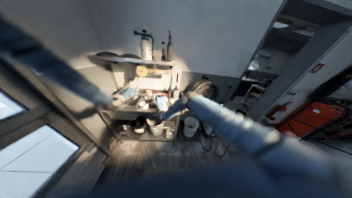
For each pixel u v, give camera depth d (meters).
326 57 1.041
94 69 0.845
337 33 0.894
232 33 0.866
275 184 0.114
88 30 0.743
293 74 1.256
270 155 0.141
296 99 1.515
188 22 0.803
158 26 0.814
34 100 0.433
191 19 0.789
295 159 0.122
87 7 0.702
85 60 0.743
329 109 1.297
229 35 0.877
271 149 0.145
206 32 0.857
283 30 2.315
